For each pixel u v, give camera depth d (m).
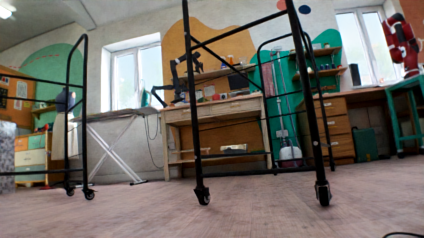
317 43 2.948
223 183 1.740
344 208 0.632
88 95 3.557
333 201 0.741
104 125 3.418
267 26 3.118
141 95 2.659
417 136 1.721
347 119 2.208
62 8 3.086
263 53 3.077
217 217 0.717
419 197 0.583
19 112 3.451
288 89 2.944
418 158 1.678
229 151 2.574
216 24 3.276
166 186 1.956
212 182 1.909
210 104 2.579
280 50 3.035
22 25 3.623
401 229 0.396
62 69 3.755
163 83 3.314
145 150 3.226
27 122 3.593
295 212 0.670
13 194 2.071
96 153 3.382
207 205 0.932
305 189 1.062
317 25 2.980
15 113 3.372
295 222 0.571
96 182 3.300
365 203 0.646
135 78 3.686
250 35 3.149
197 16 3.357
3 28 3.534
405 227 0.400
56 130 3.014
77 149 3.139
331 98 2.298
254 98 2.485
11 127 2.336
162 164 3.147
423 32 2.663
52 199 1.543
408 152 2.218
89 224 0.741
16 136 3.194
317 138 0.704
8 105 3.250
